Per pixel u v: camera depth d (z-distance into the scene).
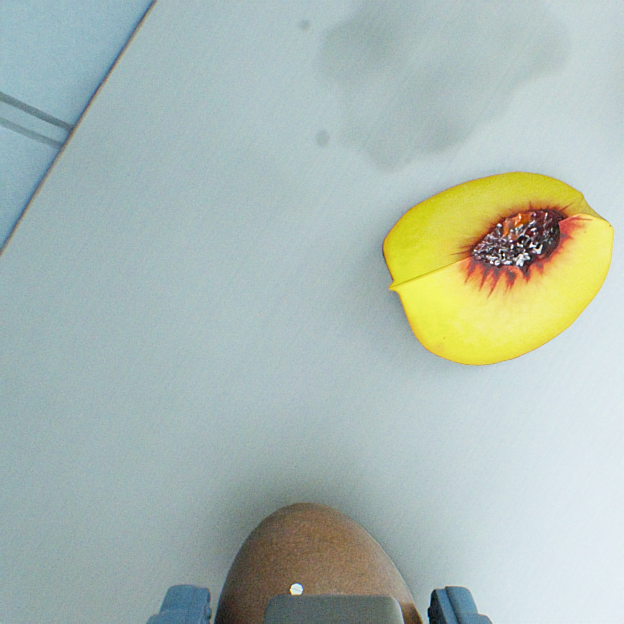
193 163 0.289
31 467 0.289
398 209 0.285
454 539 0.281
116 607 0.286
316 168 0.287
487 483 0.281
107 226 0.290
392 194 0.285
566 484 0.280
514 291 0.256
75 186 0.291
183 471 0.286
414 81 0.286
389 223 0.285
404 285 0.244
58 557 0.288
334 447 0.284
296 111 0.288
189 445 0.286
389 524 0.282
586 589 0.279
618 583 0.278
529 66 0.284
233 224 0.288
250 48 0.289
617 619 0.278
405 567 0.282
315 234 0.286
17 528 0.289
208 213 0.288
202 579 0.285
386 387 0.284
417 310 0.250
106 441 0.288
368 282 0.285
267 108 0.288
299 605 0.171
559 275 0.258
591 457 0.280
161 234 0.289
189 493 0.286
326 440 0.284
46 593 0.287
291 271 0.286
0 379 0.290
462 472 0.282
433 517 0.282
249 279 0.287
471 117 0.285
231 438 0.286
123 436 0.288
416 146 0.285
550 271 0.256
